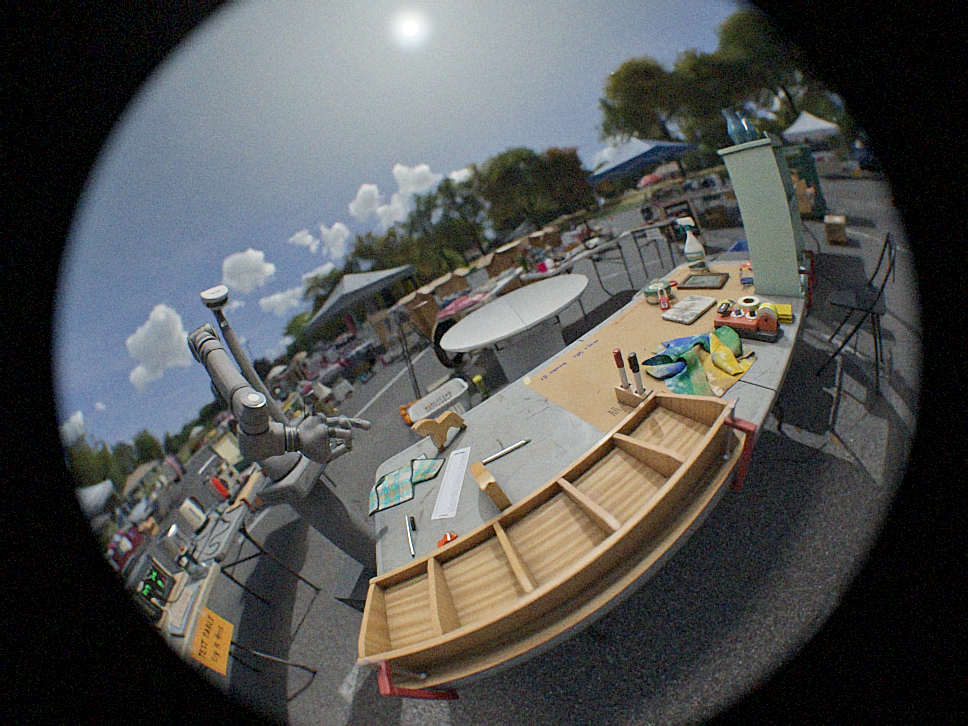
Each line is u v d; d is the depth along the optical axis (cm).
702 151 3220.1
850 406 47.6
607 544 26.6
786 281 50.7
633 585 25.1
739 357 49.0
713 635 30.7
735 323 54.0
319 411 453.1
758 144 35.9
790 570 29.0
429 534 50.2
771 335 44.5
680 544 27.8
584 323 306.8
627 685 30.3
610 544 26.4
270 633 68.5
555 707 31.1
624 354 79.4
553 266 290.4
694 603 45.8
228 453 158.2
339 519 79.4
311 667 51.2
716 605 39.8
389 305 893.0
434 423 77.2
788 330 43.5
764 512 55.2
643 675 31.3
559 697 34.7
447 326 362.9
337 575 116.9
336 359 651.6
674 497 30.0
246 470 148.5
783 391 89.0
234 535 76.0
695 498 30.3
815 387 73.1
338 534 77.3
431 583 32.8
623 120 2020.1
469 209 3569.5
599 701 28.3
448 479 65.4
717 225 420.1
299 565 129.8
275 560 94.2
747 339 52.1
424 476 68.7
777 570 33.3
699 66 1048.0
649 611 52.9
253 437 38.5
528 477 55.0
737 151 44.0
